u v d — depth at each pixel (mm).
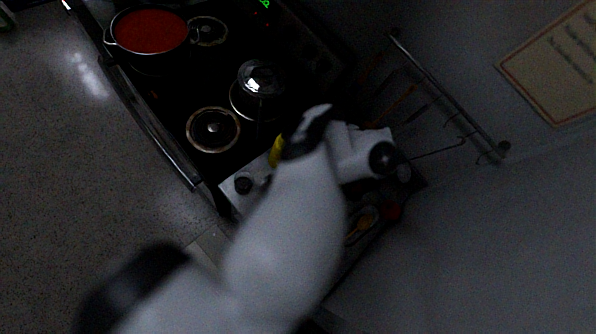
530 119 543
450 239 552
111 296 152
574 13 391
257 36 1023
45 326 1119
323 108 461
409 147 887
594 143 432
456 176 797
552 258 321
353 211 884
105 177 1472
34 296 1150
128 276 162
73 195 1381
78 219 1343
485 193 597
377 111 905
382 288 592
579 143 466
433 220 692
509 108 566
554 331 248
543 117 520
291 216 209
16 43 1615
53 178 1381
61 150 1451
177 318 160
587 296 250
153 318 154
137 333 148
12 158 1351
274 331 181
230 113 891
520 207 457
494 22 493
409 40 660
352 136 550
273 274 170
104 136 1562
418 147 856
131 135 1618
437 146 792
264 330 179
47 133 1462
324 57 831
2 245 1186
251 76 820
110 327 145
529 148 577
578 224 330
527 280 324
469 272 423
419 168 908
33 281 1172
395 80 770
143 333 148
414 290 496
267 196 258
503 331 291
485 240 459
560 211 374
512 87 536
